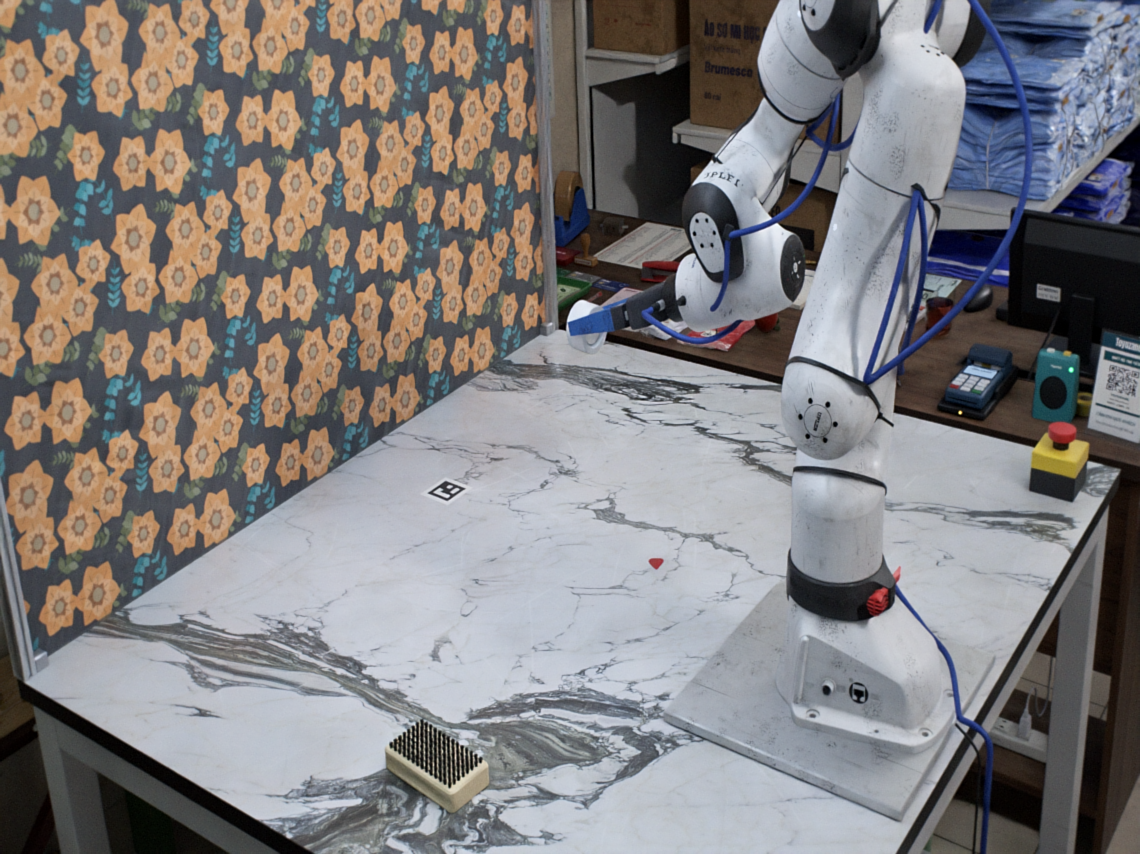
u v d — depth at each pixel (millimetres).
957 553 1952
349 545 2069
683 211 1796
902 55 1404
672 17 3791
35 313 1764
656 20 3764
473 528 2090
